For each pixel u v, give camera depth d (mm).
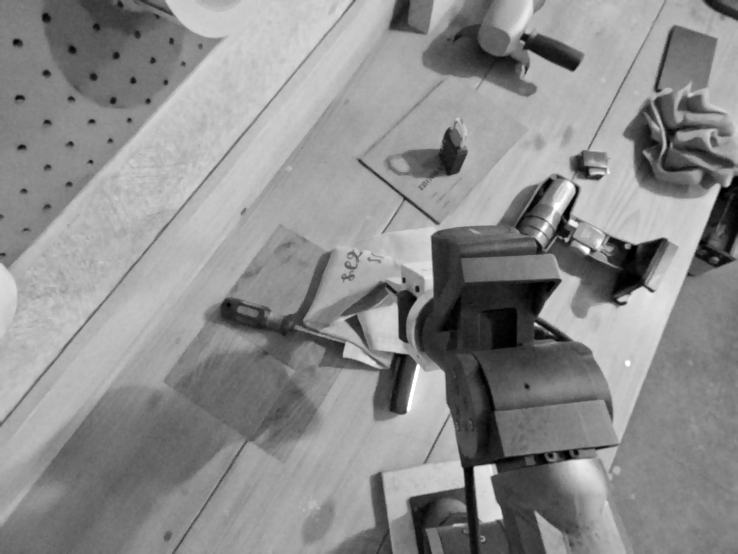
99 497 513
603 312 599
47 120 303
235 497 516
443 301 264
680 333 1517
